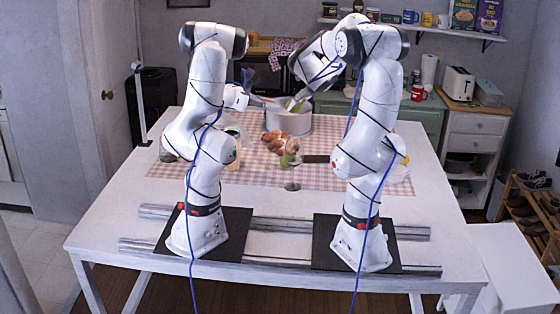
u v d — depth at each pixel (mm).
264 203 1662
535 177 2478
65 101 2335
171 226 1446
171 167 1882
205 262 1351
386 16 2607
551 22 2416
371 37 1063
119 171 1843
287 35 2883
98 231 1470
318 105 2635
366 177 1274
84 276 1470
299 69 1469
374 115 1106
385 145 1200
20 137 2483
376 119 1109
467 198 3032
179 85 3120
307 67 1455
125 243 1363
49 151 2519
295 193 1727
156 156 1970
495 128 2612
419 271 1281
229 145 1207
